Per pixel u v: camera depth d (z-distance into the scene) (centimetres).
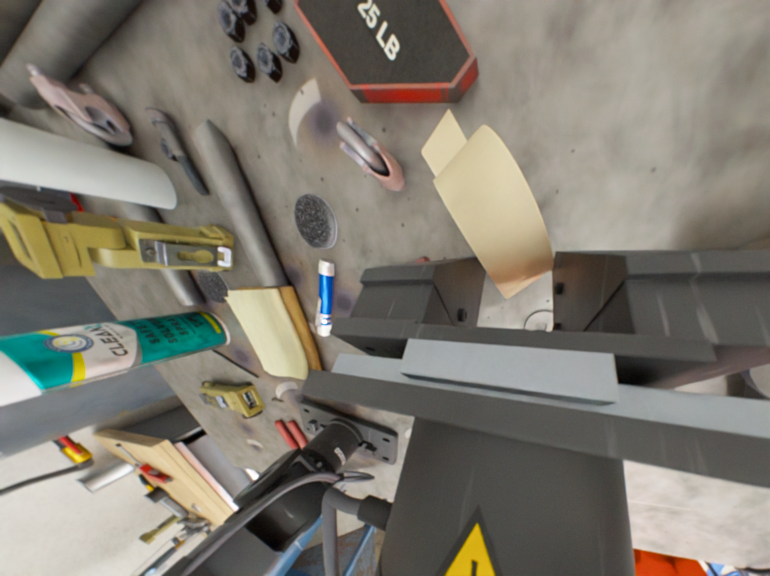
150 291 30.9
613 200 13.8
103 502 79.9
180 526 99.1
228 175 18.2
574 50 11.6
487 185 8.3
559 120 12.9
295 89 15.7
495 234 9.0
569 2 10.9
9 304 43.9
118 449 76.1
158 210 24.1
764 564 23.2
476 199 8.6
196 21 15.4
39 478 60.9
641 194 13.4
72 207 14.1
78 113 17.4
